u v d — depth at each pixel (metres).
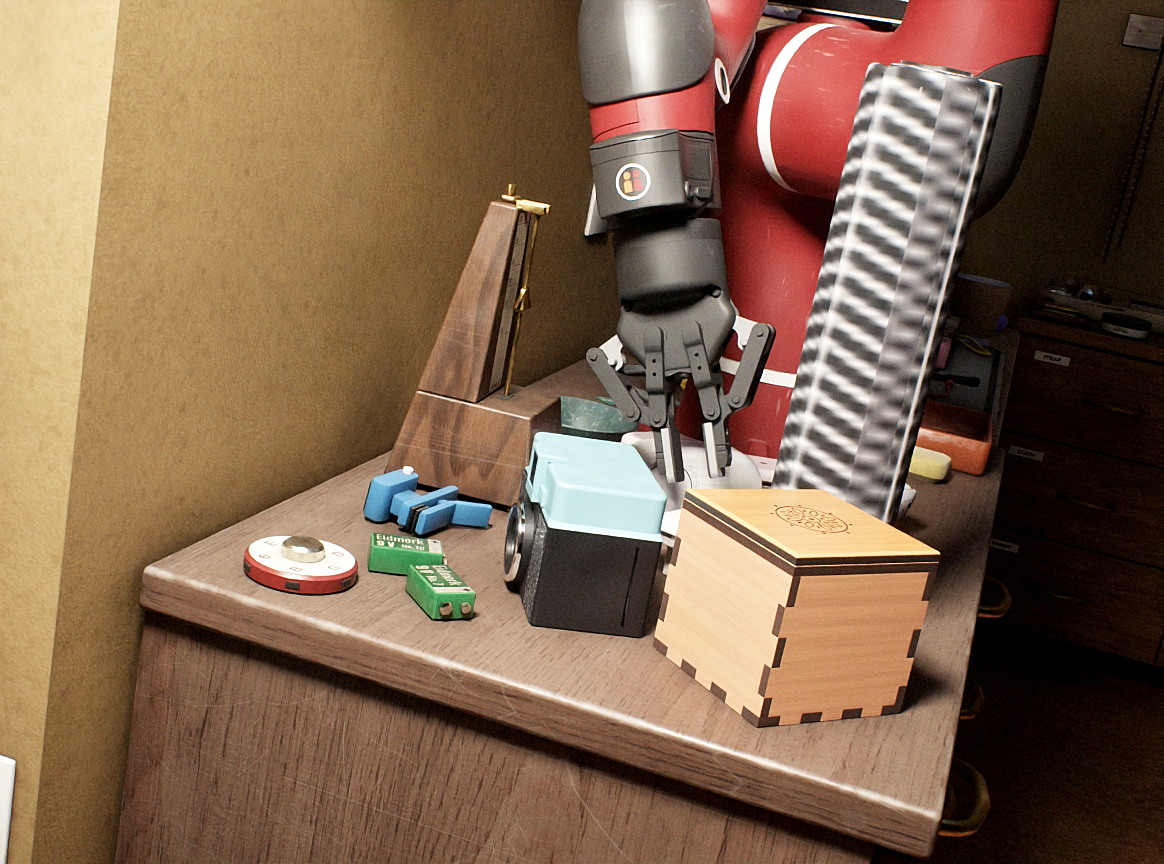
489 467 1.088
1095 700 3.251
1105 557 3.143
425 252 1.179
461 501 1.033
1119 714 3.197
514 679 0.816
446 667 0.823
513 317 1.136
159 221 0.811
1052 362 3.102
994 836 2.547
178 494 0.905
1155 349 3.030
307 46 0.918
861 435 0.923
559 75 1.378
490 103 1.232
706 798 0.800
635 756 0.798
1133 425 3.077
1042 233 3.459
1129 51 3.331
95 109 0.746
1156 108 3.335
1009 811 2.650
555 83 1.373
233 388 0.937
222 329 0.905
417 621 0.868
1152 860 2.568
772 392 1.313
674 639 0.878
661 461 1.029
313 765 0.874
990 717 3.050
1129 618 3.152
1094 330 3.100
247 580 0.881
